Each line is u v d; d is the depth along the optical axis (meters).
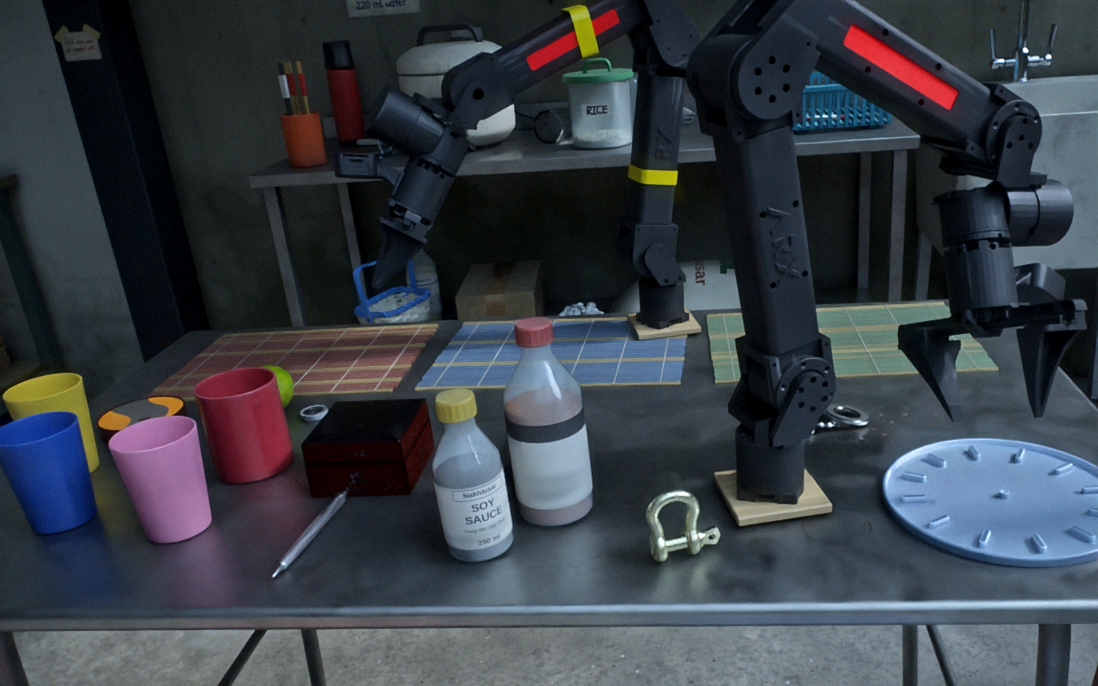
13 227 2.789
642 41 1.159
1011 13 2.401
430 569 0.801
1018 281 0.854
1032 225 0.839
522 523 0.859
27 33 2.627
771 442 0.800
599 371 1.172
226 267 2.847
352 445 0.906
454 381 1.175
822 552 0.782
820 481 0.889
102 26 2.456
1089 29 2.400
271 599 0.778
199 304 2.868
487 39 2.531
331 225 2.768
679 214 2.670
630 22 1.118
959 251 0.834
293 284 2.308
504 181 2.675
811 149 2.063
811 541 0.798
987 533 0.775
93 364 3.013
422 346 1.299
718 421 1.023
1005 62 2.384
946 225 0.840
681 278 1.240
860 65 0.725
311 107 2.640
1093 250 2.032
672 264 1.228
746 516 0.820
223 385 1.002
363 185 2.714
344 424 0.935
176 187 2.763
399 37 2.548
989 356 1.131
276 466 0.981
